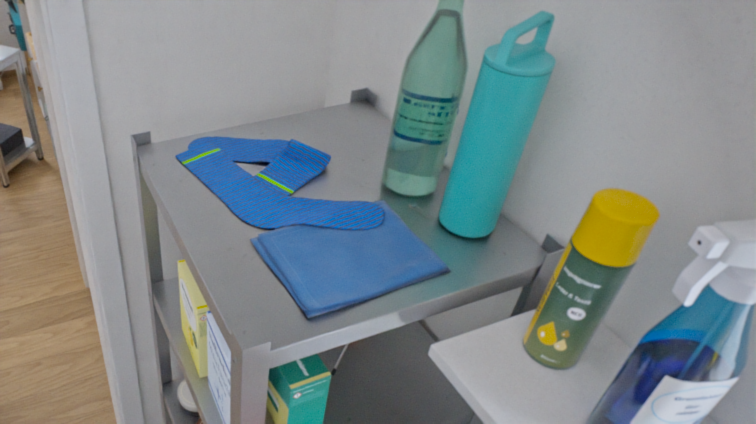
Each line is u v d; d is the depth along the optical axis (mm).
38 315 3108
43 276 3327
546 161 742
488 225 758
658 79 592
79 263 3306
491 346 692
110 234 1221
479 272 727
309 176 879
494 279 718
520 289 834
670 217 612
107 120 1081
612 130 650
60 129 1157
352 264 734
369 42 1035
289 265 734
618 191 571
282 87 1172
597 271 575
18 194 3908
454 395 948
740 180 544
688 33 556
